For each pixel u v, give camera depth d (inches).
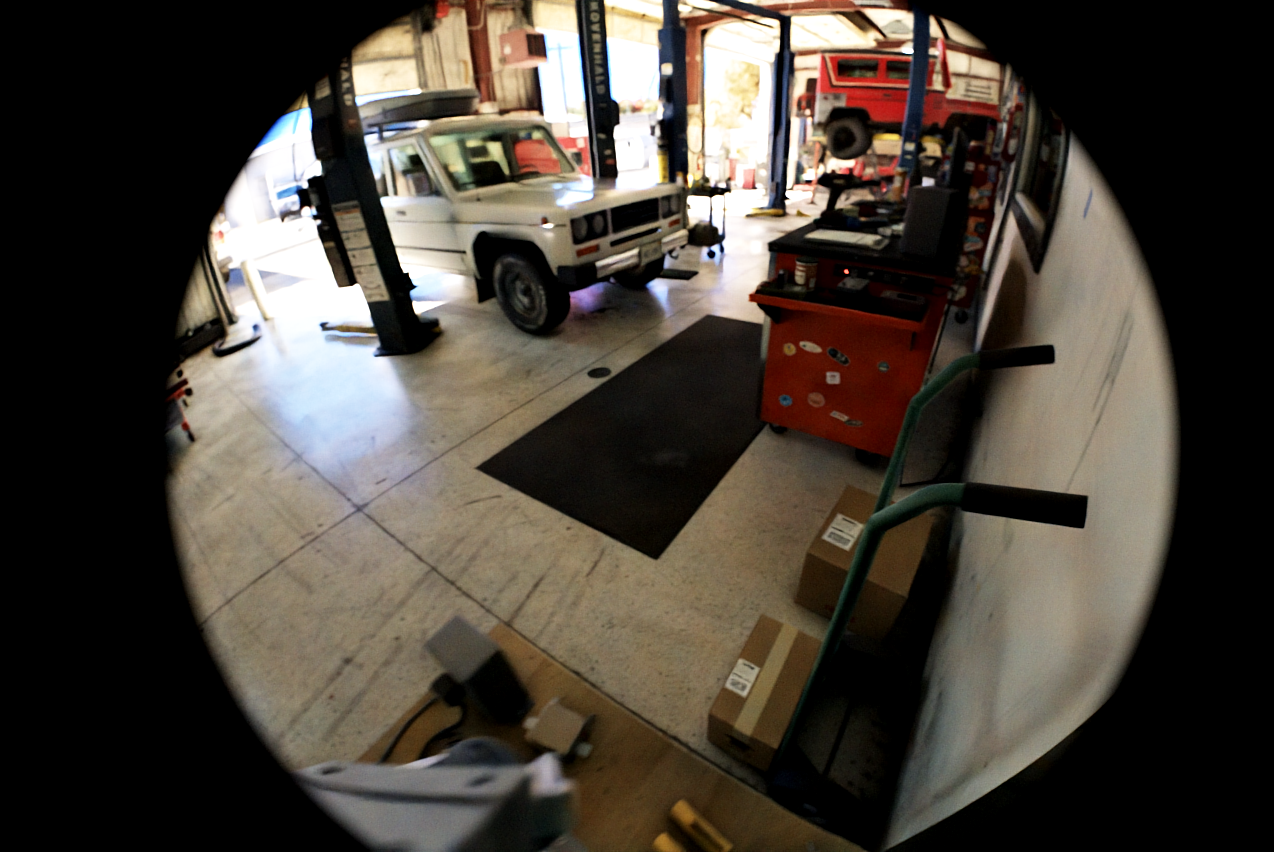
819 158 440.57
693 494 85.03
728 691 46.97
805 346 80.68
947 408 106.82
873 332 72.67
